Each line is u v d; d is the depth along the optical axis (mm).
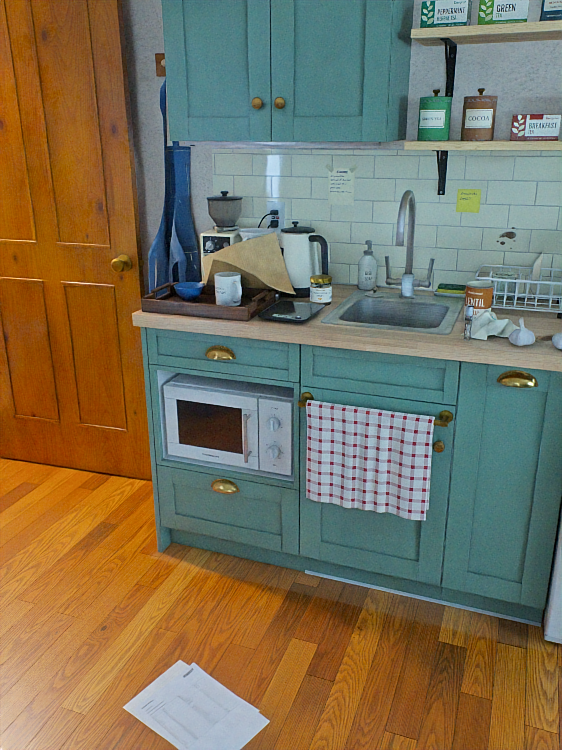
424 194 2290
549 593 1976
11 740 1722
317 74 1993
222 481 2248
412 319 2252
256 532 2278
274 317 2005
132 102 2559
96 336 2778
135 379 2791
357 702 1823
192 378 2301
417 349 1836
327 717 1778
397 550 2118
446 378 1876
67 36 2400
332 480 2041
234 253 2302
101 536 2556
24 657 1984
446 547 2046
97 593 2248
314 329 1947
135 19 2453
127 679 1902
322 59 1975
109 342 2769
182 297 2225
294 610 2163
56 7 2378
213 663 1955
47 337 2847
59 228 2663
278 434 2151
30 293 2805
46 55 2446
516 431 1864
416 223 2330
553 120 1929
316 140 2047
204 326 2043
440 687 1871
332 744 1702
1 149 2625
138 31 2463
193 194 2593
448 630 2078
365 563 2166
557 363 1721
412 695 1845
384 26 1884
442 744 1702
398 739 1716
